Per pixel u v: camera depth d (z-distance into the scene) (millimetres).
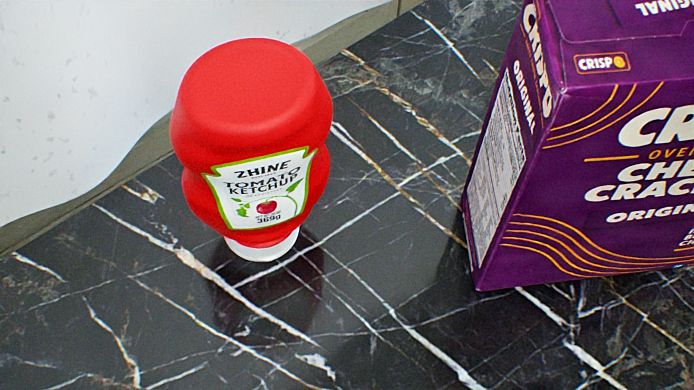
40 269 557
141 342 540
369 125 604
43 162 531
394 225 575
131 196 579
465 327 548
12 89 467
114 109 549
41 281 554
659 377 537
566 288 559
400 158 595
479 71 624
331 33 1060
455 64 626
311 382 532
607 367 539
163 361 535
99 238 567
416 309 552
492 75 623
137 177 585
